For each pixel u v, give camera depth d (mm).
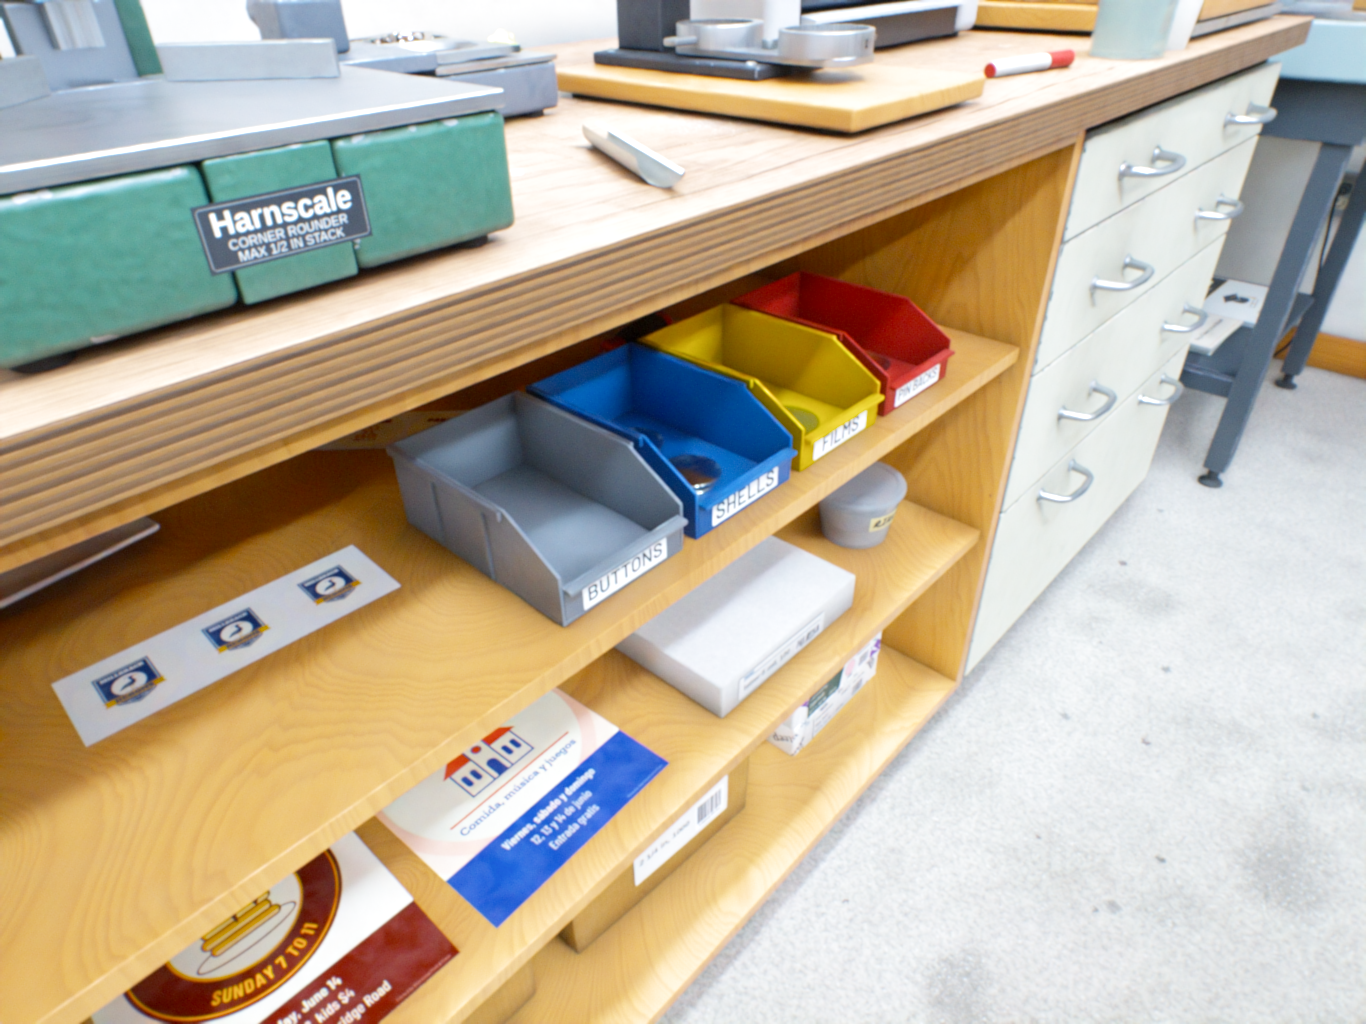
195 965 681
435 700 558
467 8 1104
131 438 304
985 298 1011
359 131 358
